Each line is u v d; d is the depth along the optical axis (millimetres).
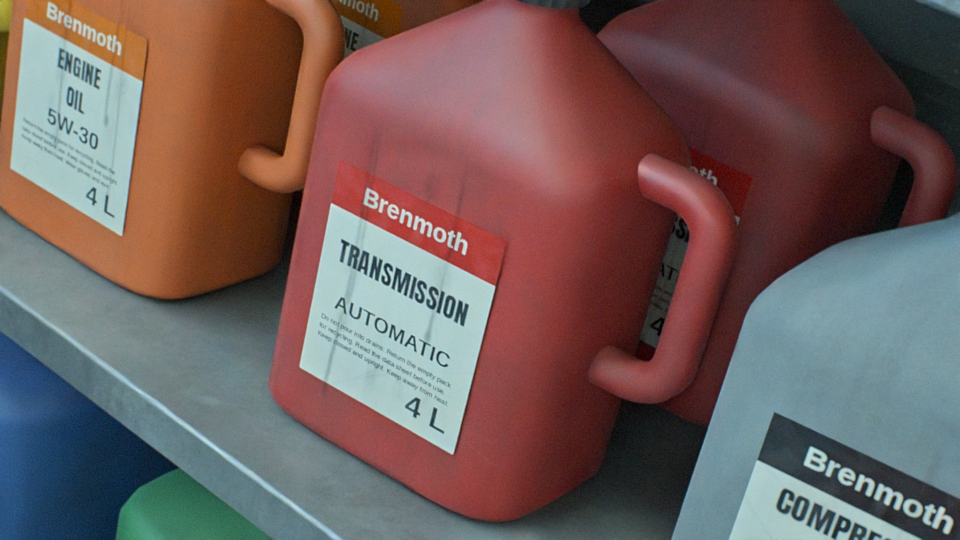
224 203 1042
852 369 719
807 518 750
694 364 866
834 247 782
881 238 757
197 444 945
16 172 1094
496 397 878
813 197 963
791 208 966
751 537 769
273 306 1080
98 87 1021
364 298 906
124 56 999
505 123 834
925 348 706
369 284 901
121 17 993
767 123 955
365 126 874
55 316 1023
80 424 1287
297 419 965
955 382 699
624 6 1267
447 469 908
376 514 909
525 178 827
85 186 1052
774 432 746
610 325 890
